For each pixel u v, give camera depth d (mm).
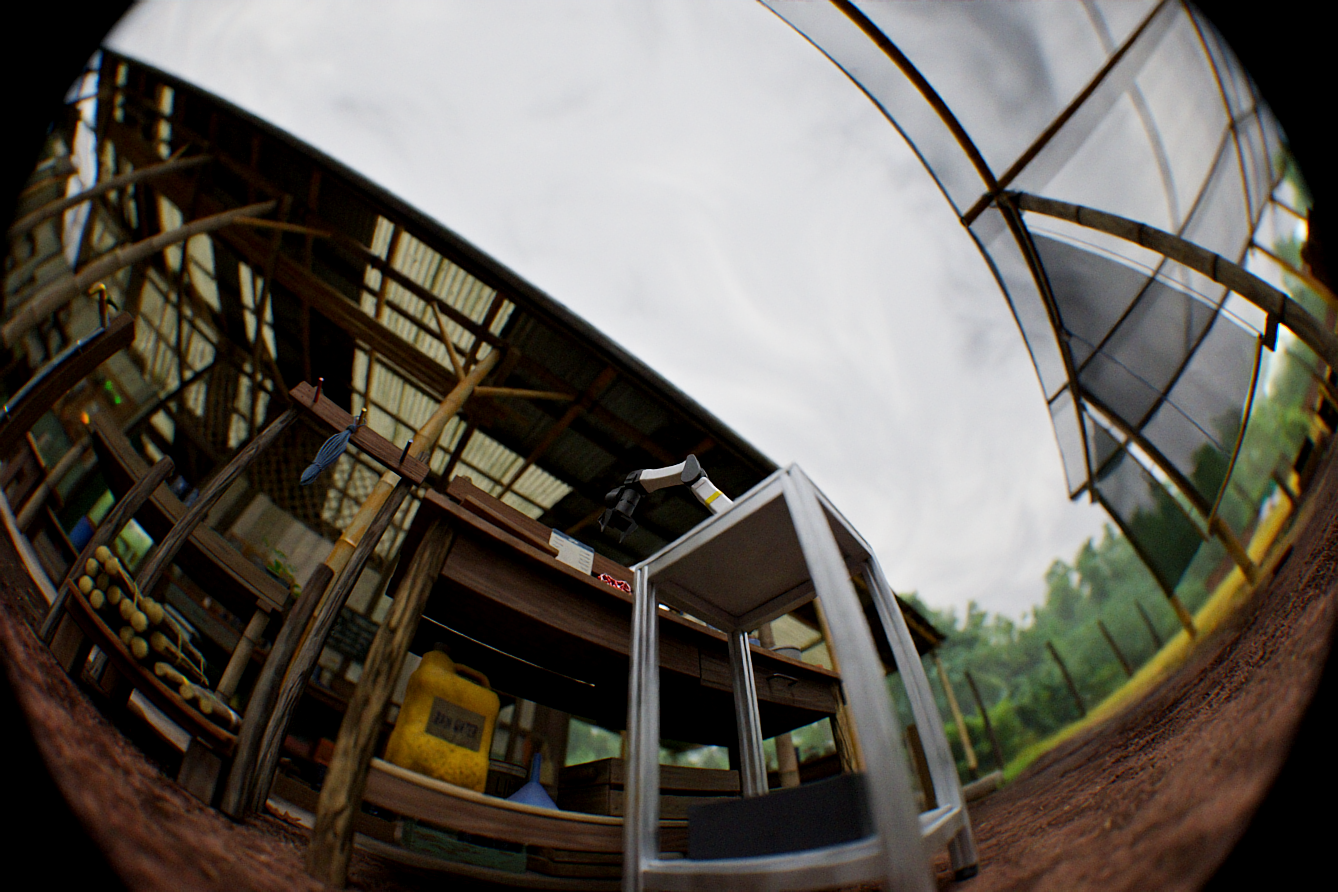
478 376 2166
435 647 691
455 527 784
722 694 996
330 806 273
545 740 3273
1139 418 1210
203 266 2322
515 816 455
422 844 729
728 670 1046
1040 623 25335
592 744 22338
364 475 4361
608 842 503
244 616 974
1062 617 24728
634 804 477
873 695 367
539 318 2545
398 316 2743
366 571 3202
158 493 637
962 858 282
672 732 1233
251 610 915
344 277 2419
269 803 377
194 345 2968
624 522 1256
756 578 916
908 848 212
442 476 3024
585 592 926
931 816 307
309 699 2025
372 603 3050
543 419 3396
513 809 464
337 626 2630
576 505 4344
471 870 669
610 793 682
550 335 2708
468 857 783
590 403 2853
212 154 1161
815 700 1193
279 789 520
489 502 1508
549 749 3240
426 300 2332
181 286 1705
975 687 4115
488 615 1008
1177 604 1252
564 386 2768
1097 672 4558
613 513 1276
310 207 1849
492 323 2562
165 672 206
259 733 311
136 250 578
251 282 2376
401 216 1984
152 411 1835
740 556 865
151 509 629
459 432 3773
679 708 1062
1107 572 13273
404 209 1939
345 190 1848
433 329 2776
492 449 3876
